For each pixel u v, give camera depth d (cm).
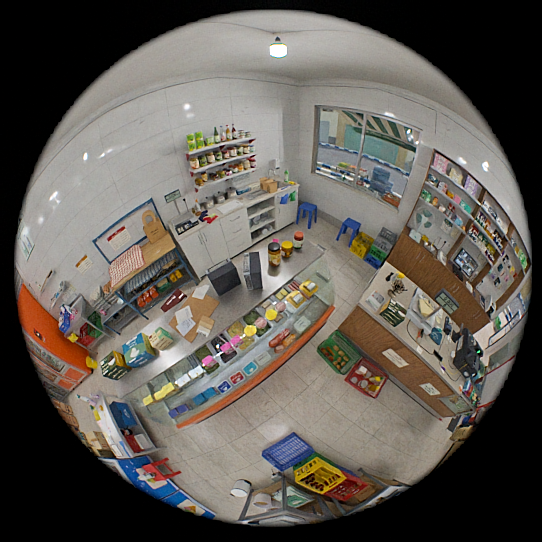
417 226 183.4
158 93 70.6
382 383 123.8
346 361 163.7
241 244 258.1
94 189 91.1
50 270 57.3
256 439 107.1
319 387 147.4
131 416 79.5
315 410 129.2
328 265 261.8
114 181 109.4
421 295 106.8
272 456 90.6
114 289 135.7
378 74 53.8
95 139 52.1
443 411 52.9
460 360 54.6
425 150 106.5
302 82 153.1
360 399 129.5
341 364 158.8
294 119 218.9
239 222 232.9
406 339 93.1
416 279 197.3
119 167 104.3
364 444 84.8
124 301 154.8
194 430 106.7
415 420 82.0
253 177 258.3
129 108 59.7
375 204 228.9
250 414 128.9
